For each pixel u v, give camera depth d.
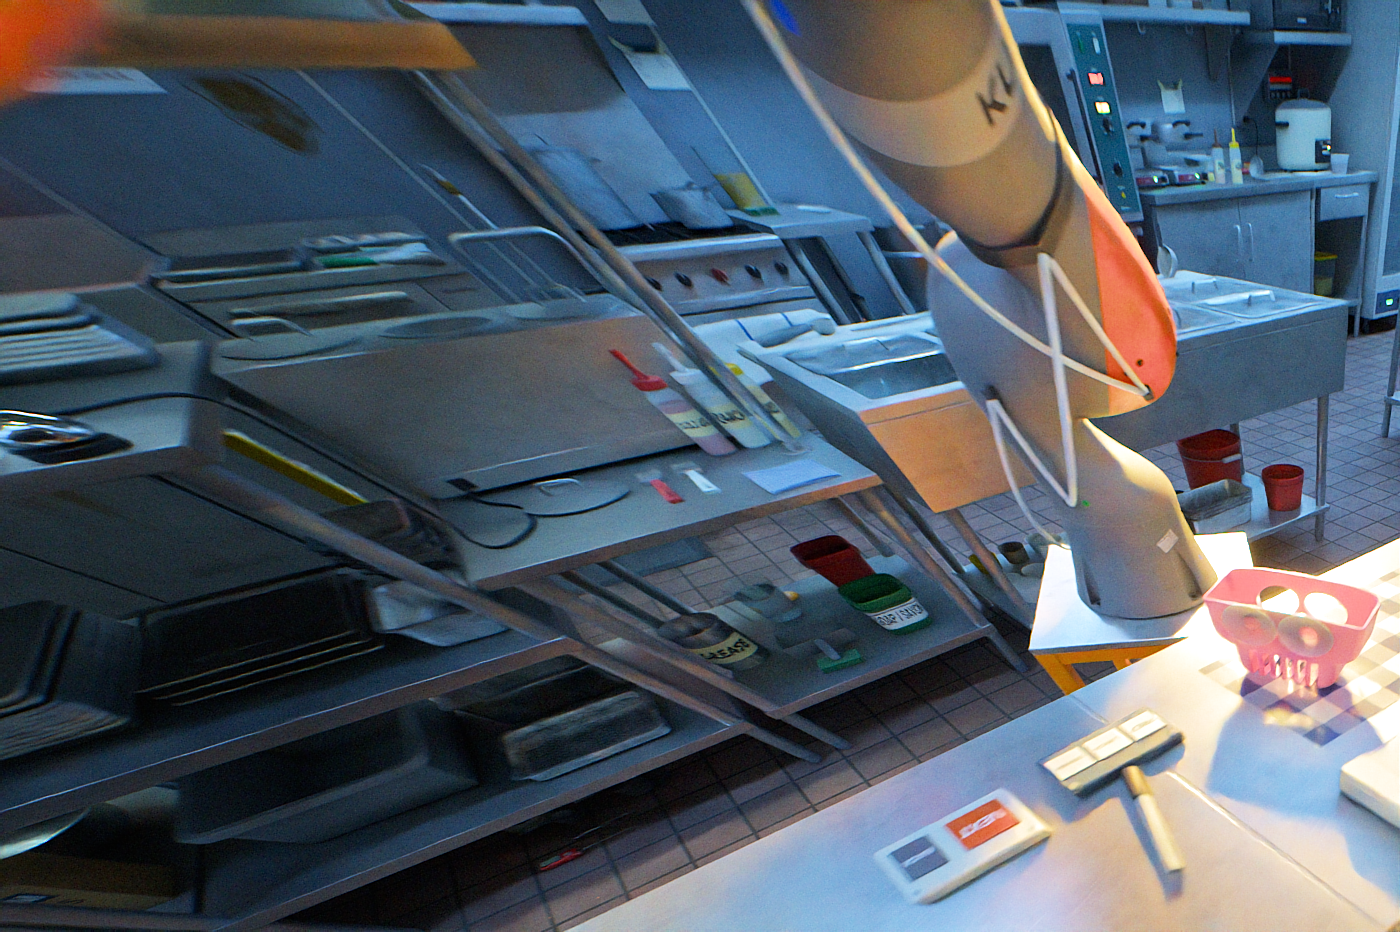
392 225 1.814
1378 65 2.850
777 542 2.231
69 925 0.957
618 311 0.987
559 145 1.870
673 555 2.153
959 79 0.288
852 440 1.174
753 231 1.972
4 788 0.772
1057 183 0.361
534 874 1.301
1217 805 0.405
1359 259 3.551
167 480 1.626
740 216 2.108
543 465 1.033
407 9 0.660
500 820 1.130
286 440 1.679
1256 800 0.407
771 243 1.961
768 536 2.260
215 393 0.777
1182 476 2.594
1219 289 1.537
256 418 0.759
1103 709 0.466
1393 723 0.456
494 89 1.739
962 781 0.419
